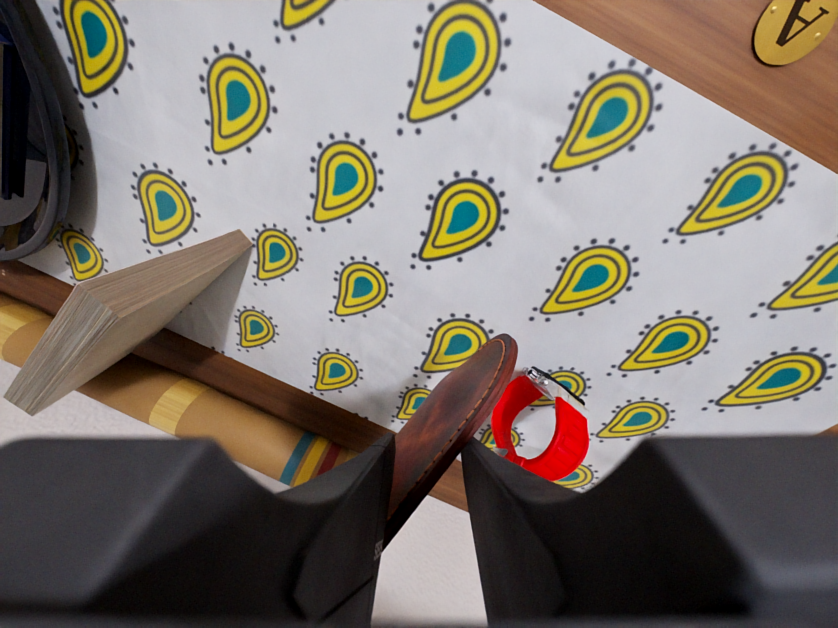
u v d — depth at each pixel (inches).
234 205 8.87
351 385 11.73
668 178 6.68
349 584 2.54
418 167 7.49
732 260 7.24
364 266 9.10
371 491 3.30
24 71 7.58
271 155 7.98
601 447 10.99
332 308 10.08
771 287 7.38
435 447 4.82
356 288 9.53
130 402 10.46
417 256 8.64
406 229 8.31
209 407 10.95
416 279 9.00
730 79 5.77
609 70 5.98
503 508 2.60
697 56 5.70
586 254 7.79
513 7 5.78
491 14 5.89
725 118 6.01
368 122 7.19
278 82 7.11
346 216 8.43
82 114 8.34
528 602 2.06
